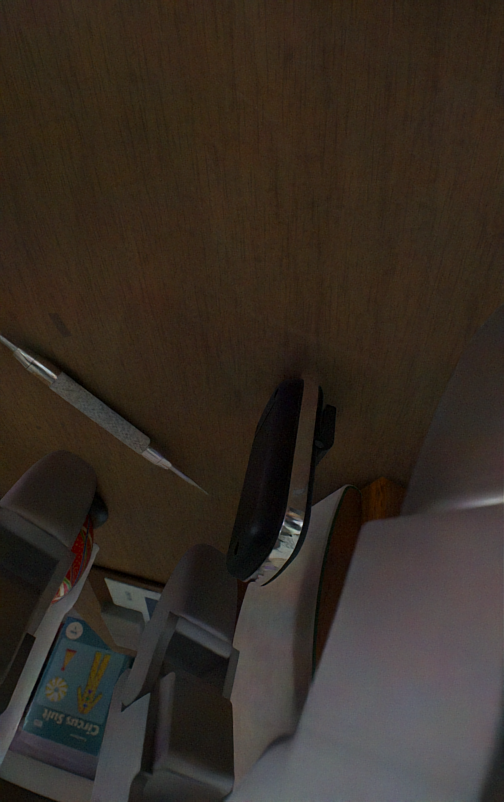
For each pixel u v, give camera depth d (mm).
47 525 116
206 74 93
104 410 178
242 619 182
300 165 103
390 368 138
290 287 126
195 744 94
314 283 124
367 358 138
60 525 119
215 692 119
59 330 158
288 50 87
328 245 115
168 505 231
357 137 96
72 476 132
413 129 92
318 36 84
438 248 109
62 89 101
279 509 101
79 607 413
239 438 179
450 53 80
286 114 96
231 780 92
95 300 145
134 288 138
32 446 220
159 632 122
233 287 130
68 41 93
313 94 92
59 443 212
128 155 109
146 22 88
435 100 87
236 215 115
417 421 151
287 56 88
